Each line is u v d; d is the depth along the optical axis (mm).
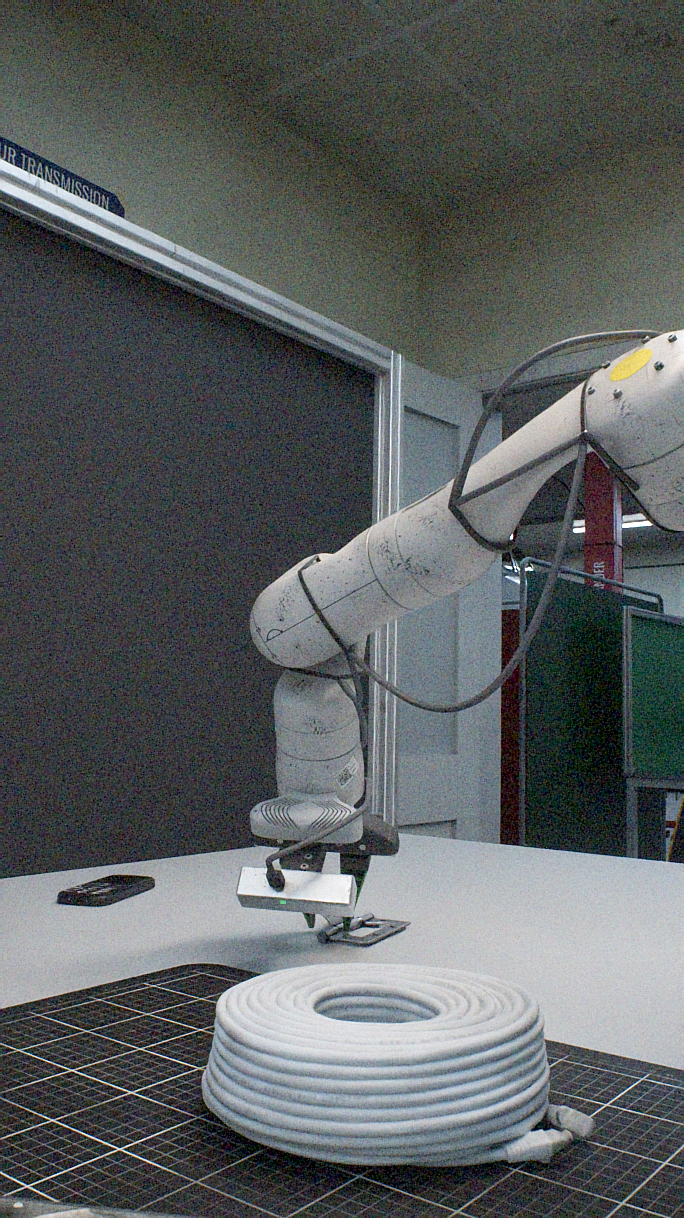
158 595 1417
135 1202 412
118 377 1381
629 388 582
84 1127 486
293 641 758
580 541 16414
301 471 1671
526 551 17527
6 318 1247
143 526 1402
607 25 2161
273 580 1605
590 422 596
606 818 4567
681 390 565
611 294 2642
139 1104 517
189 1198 417
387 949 887
